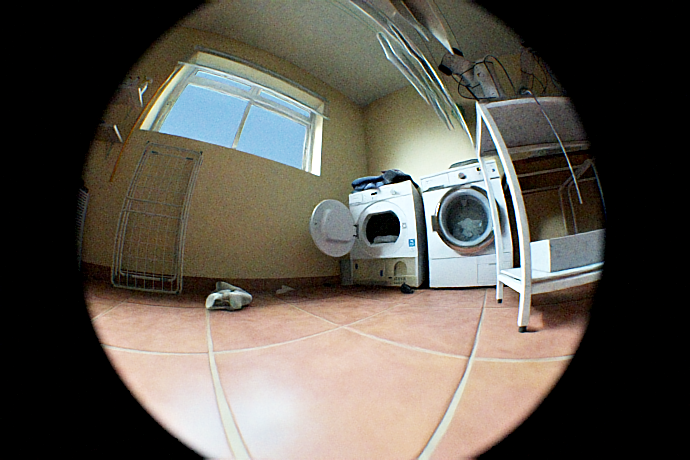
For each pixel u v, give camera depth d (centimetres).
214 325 42.4
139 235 55.9
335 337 45.6
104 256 39.6
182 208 80.5
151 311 34.8
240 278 107.2
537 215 90.5
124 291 38.8
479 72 42.8
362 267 147.1
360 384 23.4
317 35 122.6
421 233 138.7
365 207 151.0
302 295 108.2
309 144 188.5
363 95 225.5
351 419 14.8
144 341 18.5
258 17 83.3
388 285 128.5
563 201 69.4
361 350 37.1
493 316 41.4
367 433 11.9
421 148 179.3
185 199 83.0
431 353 30.9
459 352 27.9
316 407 17.3
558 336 13.9
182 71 74.7
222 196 105.7
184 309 48.2
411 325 50.8
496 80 39.5
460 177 98.3
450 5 54.9
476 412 10.2
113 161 43.9
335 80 196.9
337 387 22.7
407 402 17.0
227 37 95.6
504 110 35.5
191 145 89.0
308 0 73.7
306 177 159.3
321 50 145.4
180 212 83.7
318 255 157.0
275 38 118.4
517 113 33.7
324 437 11.3
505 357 19.2
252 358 29.4
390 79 189.4
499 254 55.6
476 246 86.8
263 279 118.8
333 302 90.9
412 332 45.0
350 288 139.2
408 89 194.2
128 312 25.6
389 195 137.9
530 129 37.4
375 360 31.8
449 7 58.1
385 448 9.0
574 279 16.4
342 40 131.1
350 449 9.3
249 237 116.9
